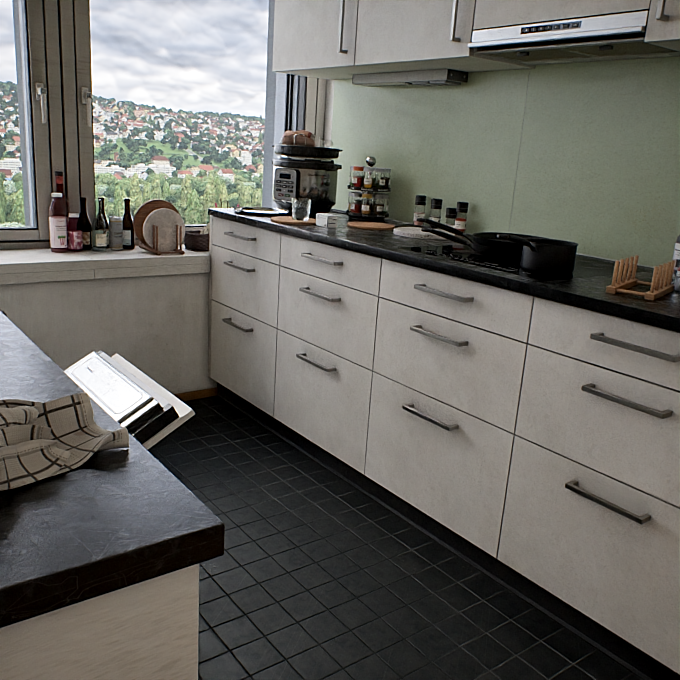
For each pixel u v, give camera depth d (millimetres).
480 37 2192
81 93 2982
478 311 1928
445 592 1987
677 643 1568
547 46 2029
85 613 525
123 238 3153
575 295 1653
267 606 1877
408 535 2269
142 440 1889
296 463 2730
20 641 499
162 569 539
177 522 561
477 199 2703
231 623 1801
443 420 2087
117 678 557
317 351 2578
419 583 2022
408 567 2095
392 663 1698
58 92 2931
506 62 2341
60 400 696
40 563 496
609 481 1660
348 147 3296
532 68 2435
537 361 1788
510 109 2532
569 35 1927
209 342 3287
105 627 539
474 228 2732
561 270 1919
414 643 1772
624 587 1660
